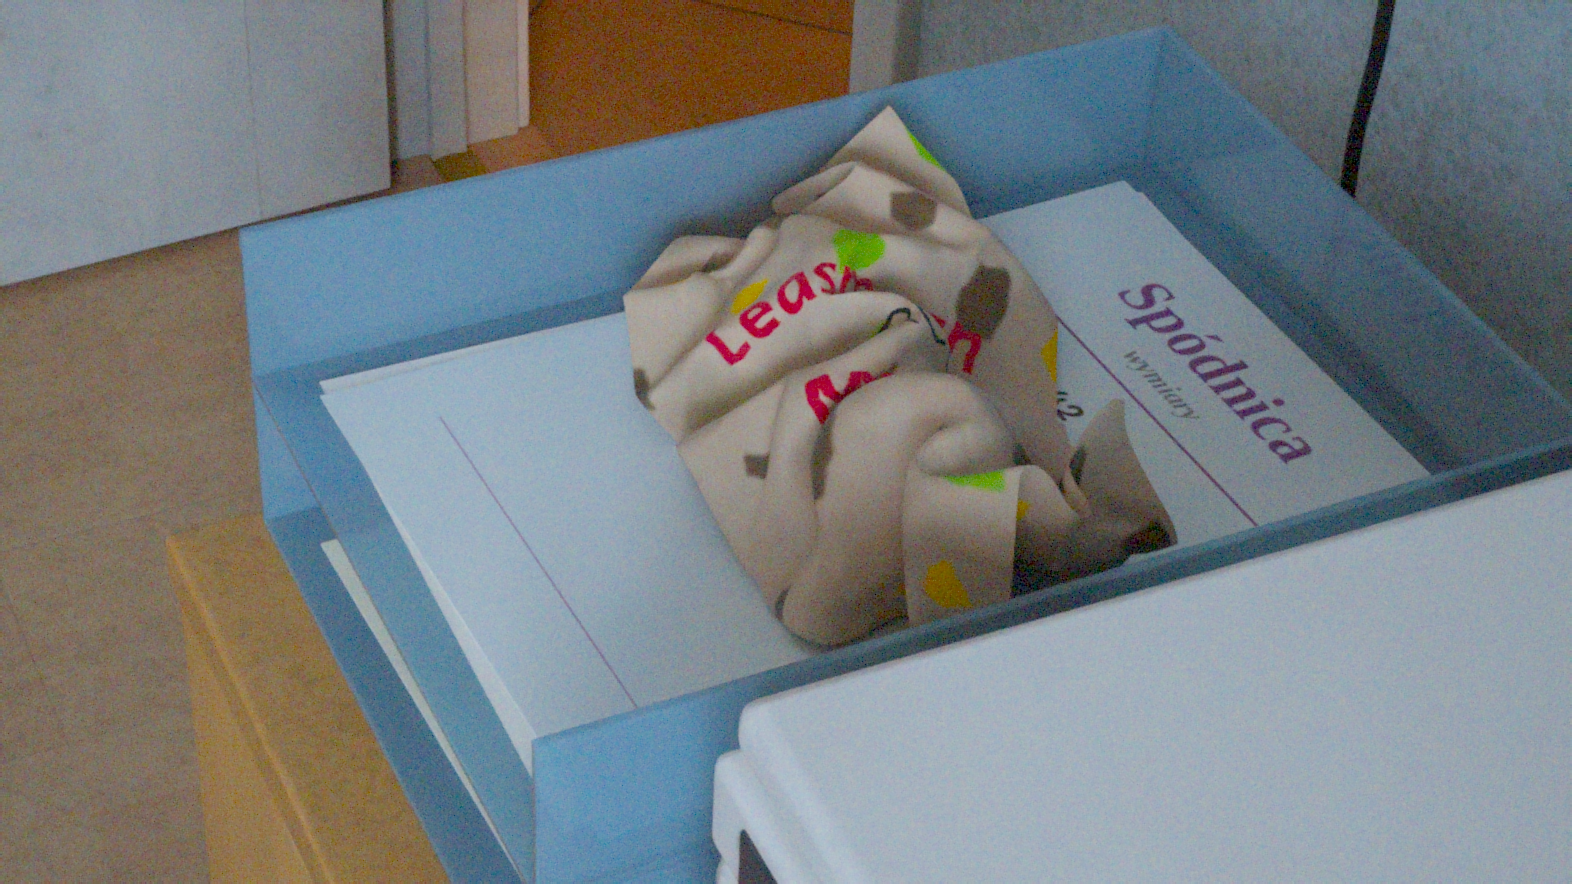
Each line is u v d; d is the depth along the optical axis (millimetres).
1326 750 699
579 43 2546
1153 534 874
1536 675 722
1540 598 744
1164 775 691
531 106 2468
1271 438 962
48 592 1992
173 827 1835
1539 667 725
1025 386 969
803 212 978
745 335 925
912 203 964
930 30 1431
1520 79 1028
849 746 694
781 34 2571
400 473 930
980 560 823
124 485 2079
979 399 852
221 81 2225
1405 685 718
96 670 1937
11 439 2112
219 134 2251
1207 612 735
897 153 996
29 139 2175
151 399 2153
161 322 2223
